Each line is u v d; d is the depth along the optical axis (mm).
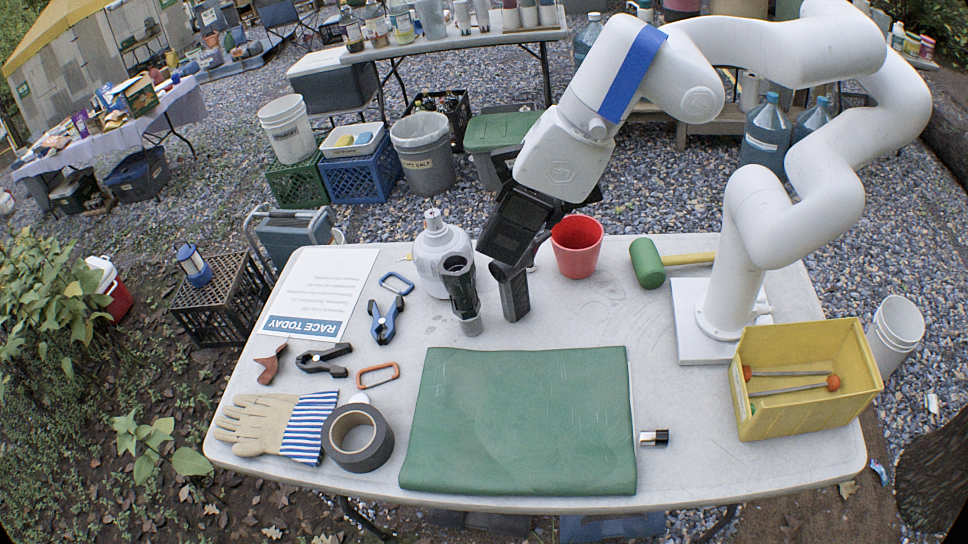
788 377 703
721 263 710
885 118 453
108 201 3475
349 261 1117
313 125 3587
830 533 977
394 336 932
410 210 2521
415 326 944
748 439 634
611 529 1167
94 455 1517
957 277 1492
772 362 718
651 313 875
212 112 4511
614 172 2499
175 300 1845
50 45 5068
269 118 2330
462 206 2471
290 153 2495
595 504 628
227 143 3710
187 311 1805
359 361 897
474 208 2450
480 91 3529
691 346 782
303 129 2469
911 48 1739
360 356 906
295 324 990
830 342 669
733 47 498
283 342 959
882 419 1192
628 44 432
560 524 1205
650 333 841
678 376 764
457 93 2922
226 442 784
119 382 1834
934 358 1263
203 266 1864
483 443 727
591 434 712
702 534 1124
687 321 823
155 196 3134
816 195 500
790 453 605
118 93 2473
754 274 676
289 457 731
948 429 853
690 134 2696
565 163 562
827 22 398
